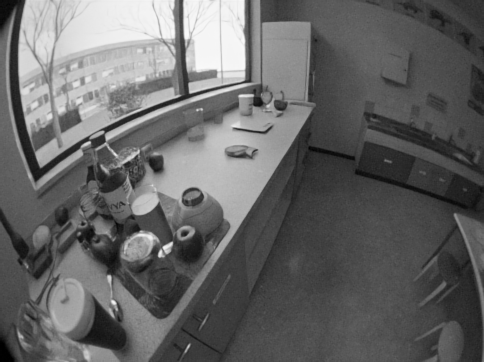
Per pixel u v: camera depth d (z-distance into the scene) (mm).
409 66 1481
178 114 990
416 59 1366
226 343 714
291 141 892
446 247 1103
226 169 679
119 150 642
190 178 634
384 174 2002
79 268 297
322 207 1765
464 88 1043
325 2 1547
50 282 225
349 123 2342
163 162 683
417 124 1801
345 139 2490
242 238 589
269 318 953
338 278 1140
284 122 1155
